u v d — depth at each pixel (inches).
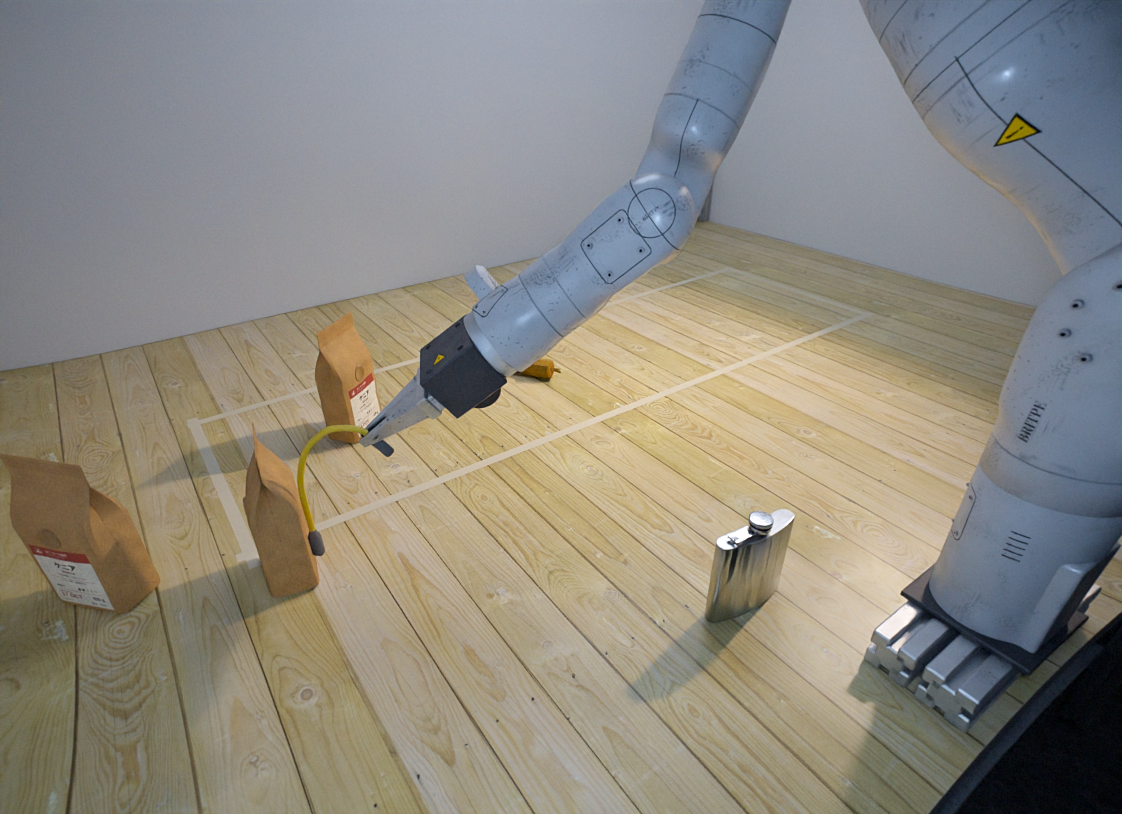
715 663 22.99
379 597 25.86
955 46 17.36
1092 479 18.03
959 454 34.05
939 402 38.79
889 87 55.39
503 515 30.12
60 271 42.79
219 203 46.21
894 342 46.24
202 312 48.61
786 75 62.58
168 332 47.83
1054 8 16.53
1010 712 21.45
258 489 23.10
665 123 19.92
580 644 23.76
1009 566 20.25
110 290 44.65
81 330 44.71
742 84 19.32
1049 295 17.35
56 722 21.72
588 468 33.29
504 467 33.45
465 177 56.47
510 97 55.79
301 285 52.09
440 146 53.98
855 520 29.58
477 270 23.48
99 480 32.89
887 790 19.20
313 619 24.93
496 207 59.53
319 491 31.89
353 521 29.90
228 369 43.60
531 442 35.46
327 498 31.40
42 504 23.32
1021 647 21.40
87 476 33.21
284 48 44.61
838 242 63.60
